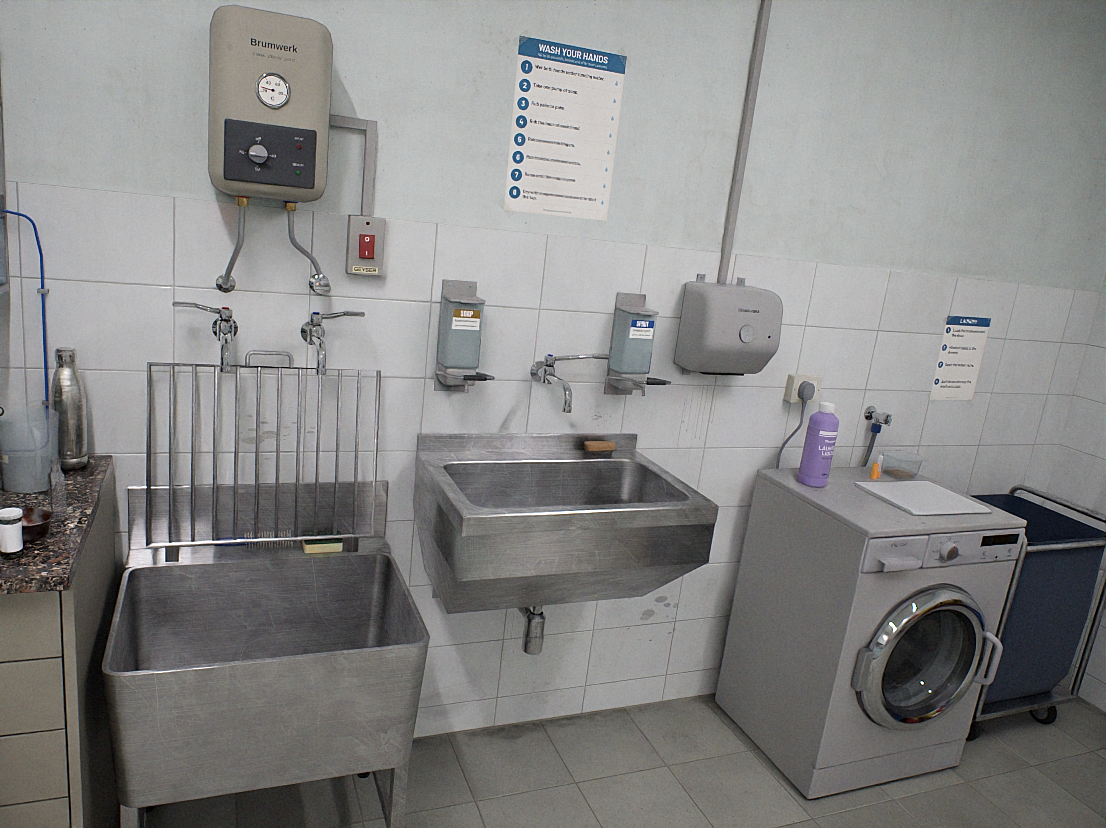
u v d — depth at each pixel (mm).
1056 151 2720
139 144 1729
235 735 1576
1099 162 2809
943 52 2440
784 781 2379
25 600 1334
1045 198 2758
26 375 1761
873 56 2352
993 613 2372
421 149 1950
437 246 2021
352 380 2032
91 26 1642
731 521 2613
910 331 2682
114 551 1913
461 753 2341
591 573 1918
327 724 1645
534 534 1815
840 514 2187
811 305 2501
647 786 2292
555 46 2002
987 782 2476
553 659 2496
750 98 2217
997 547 2291
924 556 2191
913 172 2518
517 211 2079
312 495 2060
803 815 2246
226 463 1971
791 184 2364
